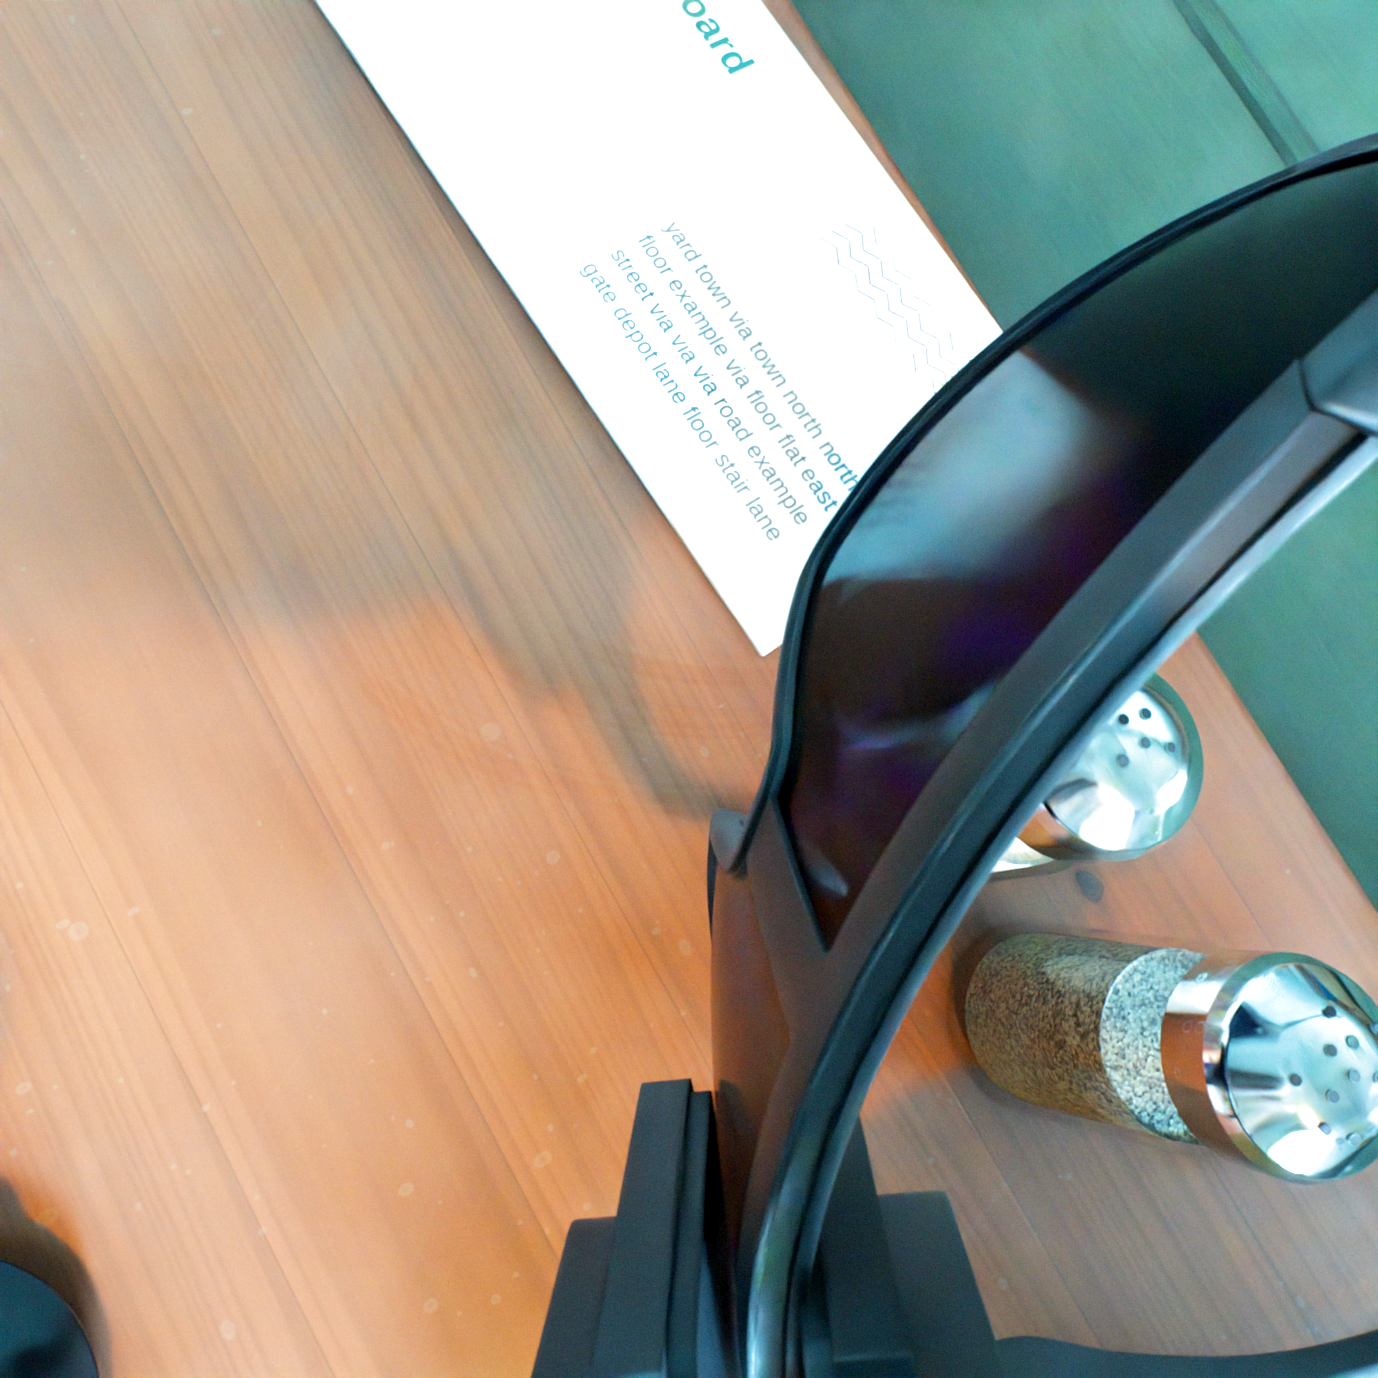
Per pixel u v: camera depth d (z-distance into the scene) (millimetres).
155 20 240
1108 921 235
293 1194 191
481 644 221
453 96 249
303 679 212
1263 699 338
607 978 210
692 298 248
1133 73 281
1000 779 55
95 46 236
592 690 224
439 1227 194
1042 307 103
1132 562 53
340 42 248
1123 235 303
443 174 243
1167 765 148
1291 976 149
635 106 258
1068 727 54
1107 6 281
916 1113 216
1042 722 54
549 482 233
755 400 245
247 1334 184
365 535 222
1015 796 55
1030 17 297
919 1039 220
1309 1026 144
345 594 218
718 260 252
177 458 218
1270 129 264
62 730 201
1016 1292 212
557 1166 201
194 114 237
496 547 227
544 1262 196
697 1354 67
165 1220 186
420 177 244
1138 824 148
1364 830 327
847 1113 63
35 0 235
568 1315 81
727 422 243
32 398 215
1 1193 182
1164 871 240
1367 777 317
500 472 231
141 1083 190
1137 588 52
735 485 239
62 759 200
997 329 264
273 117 240
